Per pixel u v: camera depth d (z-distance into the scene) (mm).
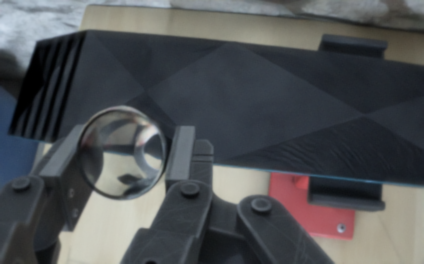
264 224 84
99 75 233
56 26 490
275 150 208
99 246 341
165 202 91
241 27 392
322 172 202
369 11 358
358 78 215
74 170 114
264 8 386
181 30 398
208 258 95
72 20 469
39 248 99
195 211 88
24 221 83
